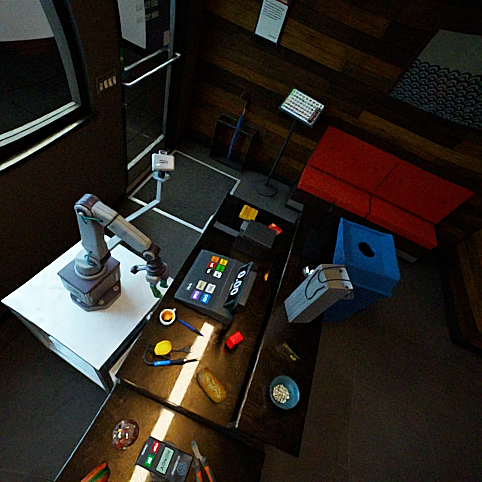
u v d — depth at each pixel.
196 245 1.612
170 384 1.174
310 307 1.128
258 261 1.662
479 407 2.524
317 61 2.576
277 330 1.221
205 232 1.683
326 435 2.047
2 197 1.479
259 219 1.866
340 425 2.112
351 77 2.579
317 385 2.242
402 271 3.262
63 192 1.903
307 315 1.203
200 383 1.182
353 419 2.161
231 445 1.223
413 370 2.546
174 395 1.155
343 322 2.647
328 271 1.108
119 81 1.924
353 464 1.994
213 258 1.531
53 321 1.285
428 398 2.430
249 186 3.423
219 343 1.325
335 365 2.379
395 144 2.851
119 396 1.219
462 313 2.894
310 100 2.654
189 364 1.238
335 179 3.171
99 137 2.001
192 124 3.485
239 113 3.184
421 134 2.703
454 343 2.831
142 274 1.533
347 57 2.476
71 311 1.330
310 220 1.689
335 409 2.170
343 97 2.710
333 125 2.854
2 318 1.893
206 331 1.341
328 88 2.699
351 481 1.939
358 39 2.373
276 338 1.199
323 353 2.414
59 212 1.957
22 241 1.745
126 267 1.532
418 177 2.888
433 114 2.542
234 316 1.422
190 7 2.367
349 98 2.698
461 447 2.292
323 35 2.427
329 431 2.067
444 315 3.036
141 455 1.049
